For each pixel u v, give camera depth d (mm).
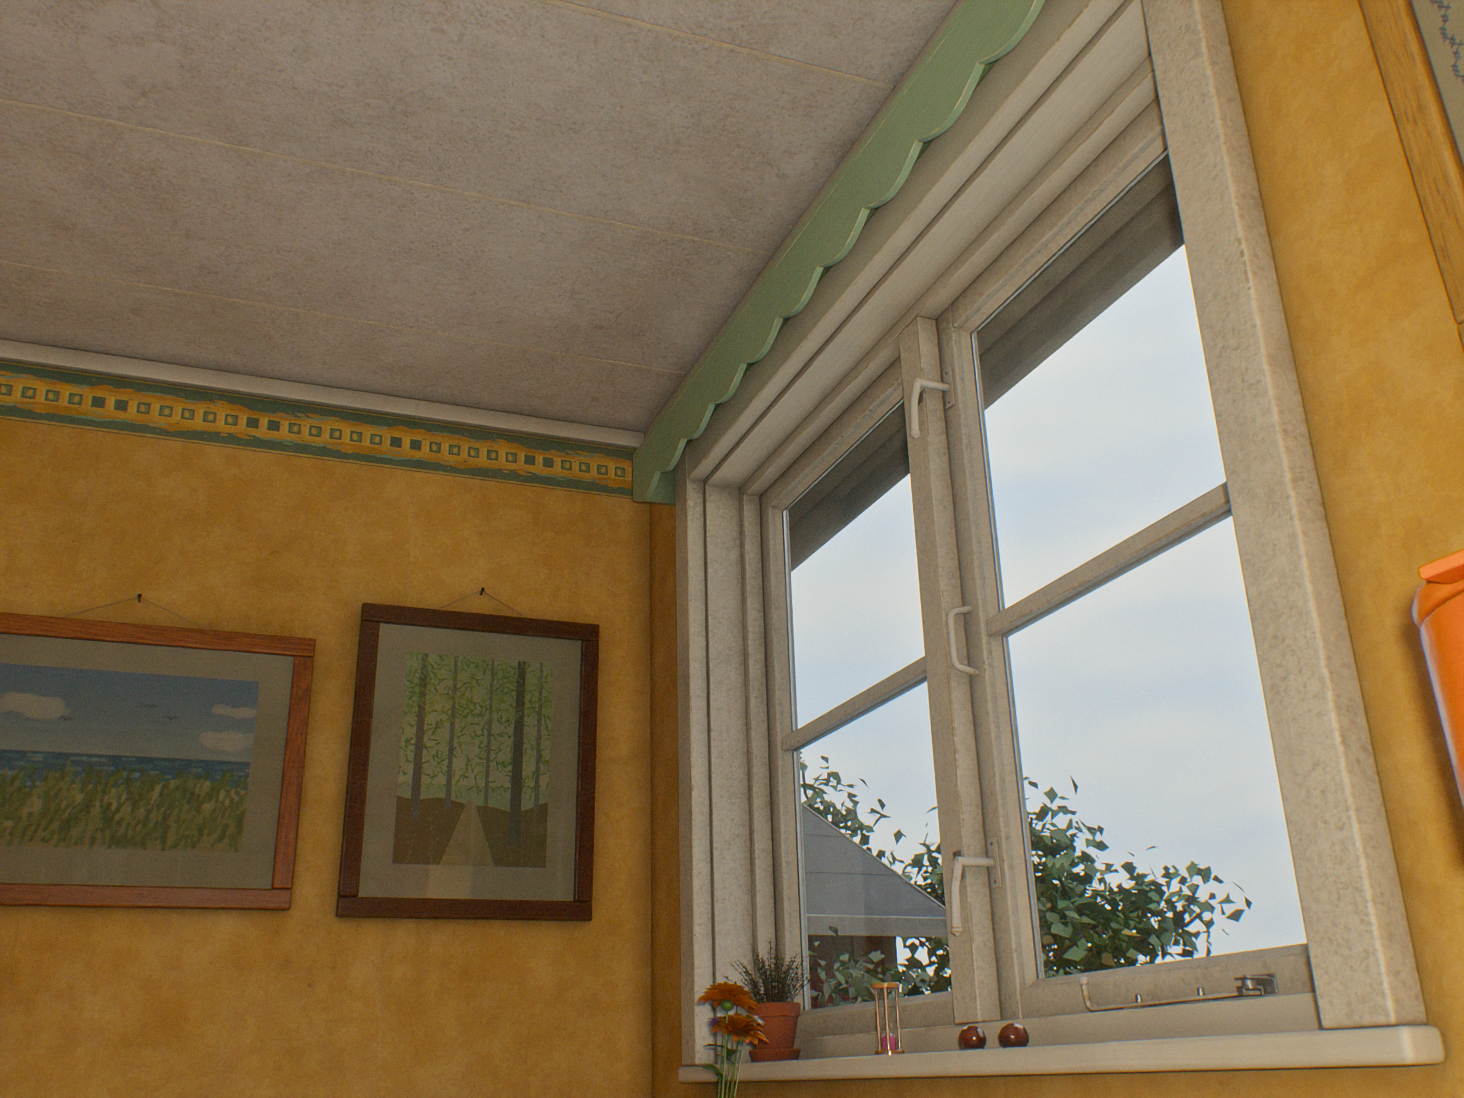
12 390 2268
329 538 2378
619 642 2509
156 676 2167
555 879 2301
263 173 1888
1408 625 920
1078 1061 1147
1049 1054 1186
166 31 1632
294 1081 2059
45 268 2090
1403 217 964
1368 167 1000
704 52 1689
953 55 1425
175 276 2120
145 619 2217
